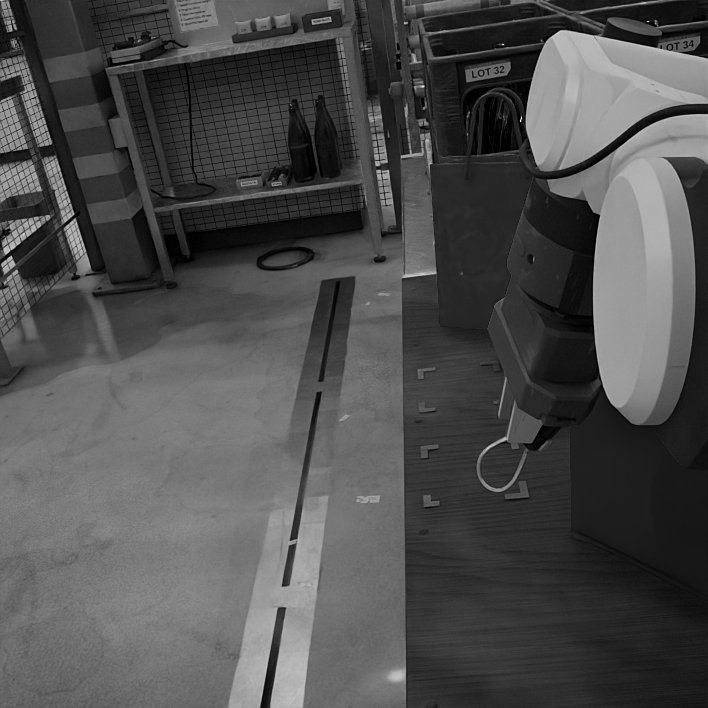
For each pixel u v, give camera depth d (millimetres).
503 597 702
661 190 200
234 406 2389
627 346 217
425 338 1178
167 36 3313
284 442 2170
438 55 1619
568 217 457
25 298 3564
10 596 1767
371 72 6918
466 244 1139
